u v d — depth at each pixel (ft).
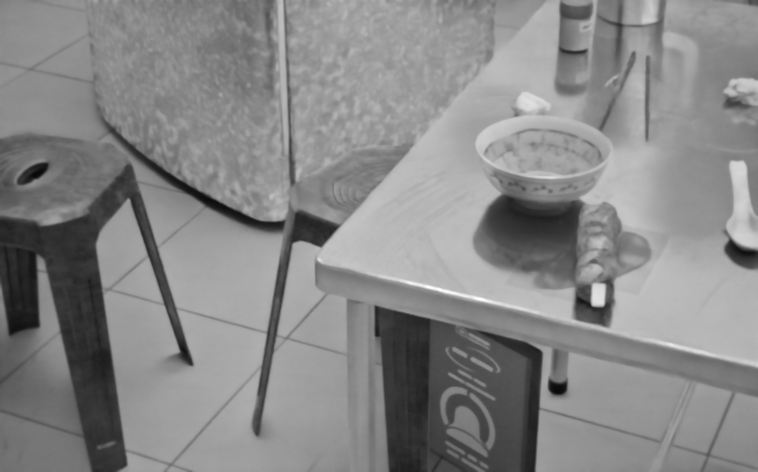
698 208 5.126
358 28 9.458
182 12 9.407
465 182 5.300
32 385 8.300
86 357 7.366
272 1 8.909
